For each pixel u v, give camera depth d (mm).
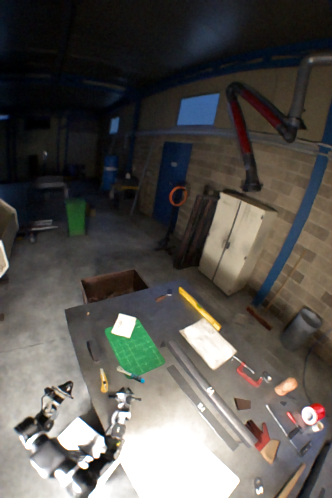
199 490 469
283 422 774
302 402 881
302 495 412
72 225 4059
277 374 1109
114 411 812
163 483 499
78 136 9802
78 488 294
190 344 1313
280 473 499
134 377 999
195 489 474
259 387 1020
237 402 923
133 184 5950
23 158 8651
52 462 340
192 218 3069
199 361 1192
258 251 2894
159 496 441
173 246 4489
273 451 610
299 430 694
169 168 4880
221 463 591
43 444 384
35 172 10224
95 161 11366
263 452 607
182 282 1976
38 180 5767
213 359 1215
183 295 1789
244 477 512
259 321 2745
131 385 974
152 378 1039
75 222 4062
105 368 1040
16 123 7242
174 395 955
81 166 10257
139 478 511
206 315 1557
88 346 1151
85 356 1080
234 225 2826
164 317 1517
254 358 1241
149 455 621
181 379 1048
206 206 3081
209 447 677
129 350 1190
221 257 3172
